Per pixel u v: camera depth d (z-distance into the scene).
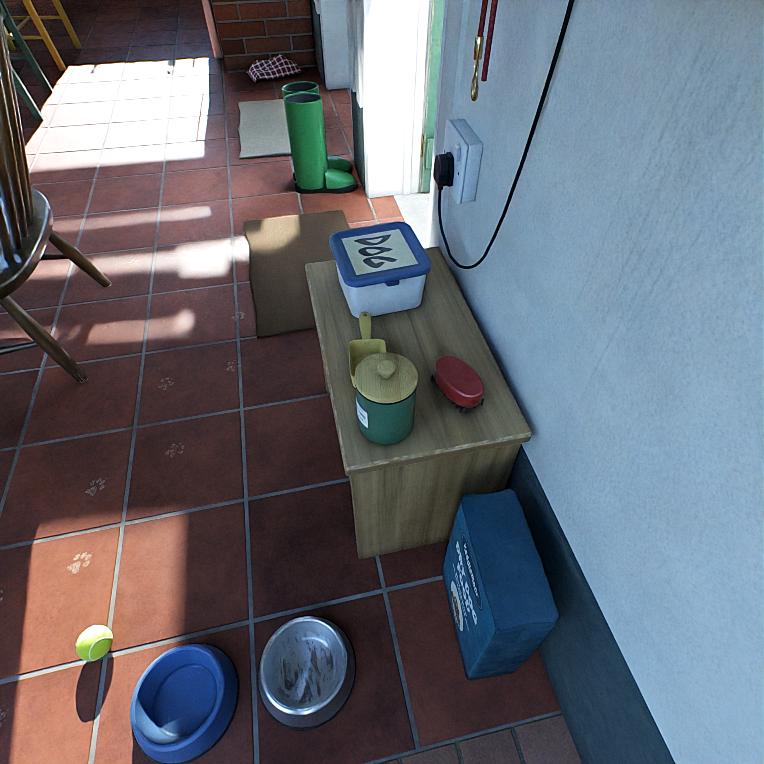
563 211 0.711
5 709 1.021
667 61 0.493
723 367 0.485
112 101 2.918
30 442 1.424
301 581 1.172
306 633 1.083
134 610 1.135
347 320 1.079
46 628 1.113
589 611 0.820
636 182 0.559
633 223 0.574
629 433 0.646
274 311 1.758
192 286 1.863
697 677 0.602
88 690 1.038
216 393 1.535
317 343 1.671
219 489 1.325
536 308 0.838
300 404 1.506
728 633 0.540
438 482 0.993
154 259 1.971
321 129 2.084
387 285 0.999
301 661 1.061
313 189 2.254
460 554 0.948
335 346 1.029
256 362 1.617
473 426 0.899
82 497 1.314
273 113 2.810
